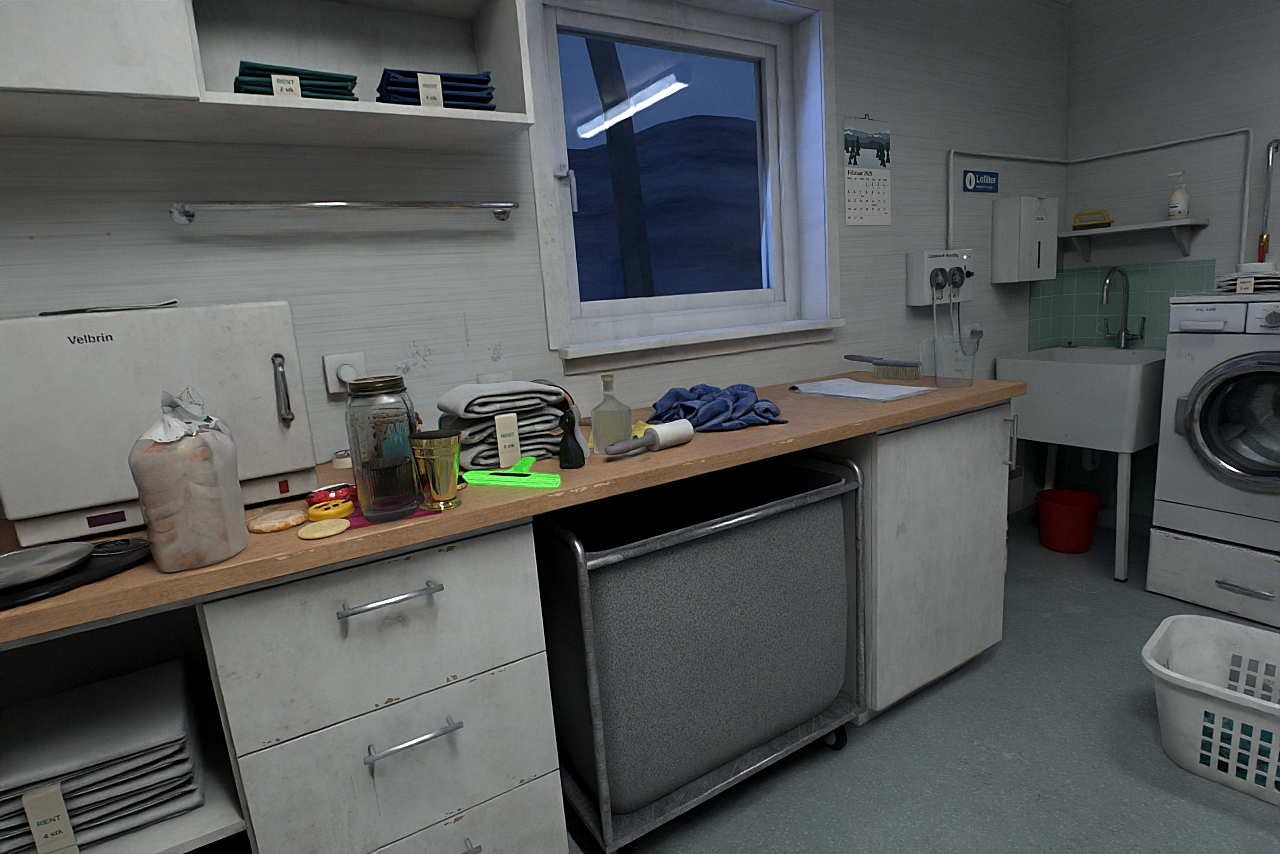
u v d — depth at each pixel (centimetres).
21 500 96.2
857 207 229.7
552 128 181.5
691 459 128.3
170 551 86.3
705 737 144.5
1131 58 269.6
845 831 147.6
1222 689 143.6
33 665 126.0
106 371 99.8
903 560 173.6
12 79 93.8
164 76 103.2
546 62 178.3
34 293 120.3
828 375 232.7
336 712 102.4
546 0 176.1
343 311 148.8
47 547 91.4
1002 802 151.9
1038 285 296.7
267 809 98.7
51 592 81.3
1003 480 194.6
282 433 113.7
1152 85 265.0
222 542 89.7
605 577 126.4
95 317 98.3
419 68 149.8
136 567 90.5
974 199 264.6
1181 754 155.7
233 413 109.4
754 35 213.0
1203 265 260.5
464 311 163.1
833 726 164.0
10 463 95.0
